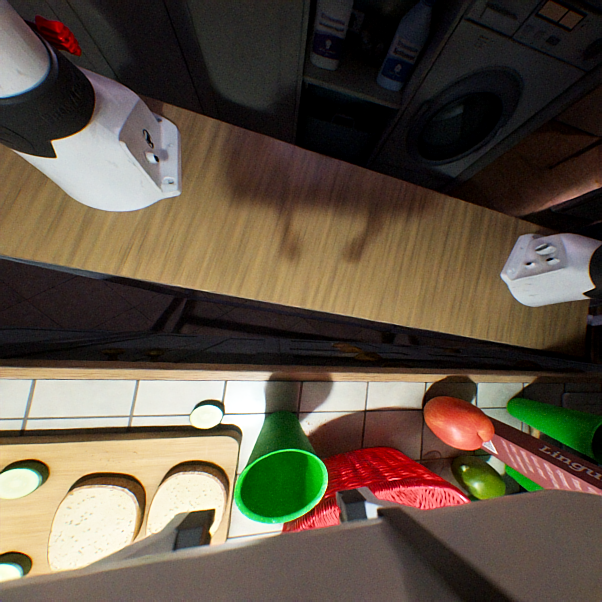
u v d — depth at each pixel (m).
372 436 0.299
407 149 1.096
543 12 0.608
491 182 1.553
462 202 0.410
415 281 0.376
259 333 1.141
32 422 0.222
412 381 0.317
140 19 0.656
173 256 0.297
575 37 0.655
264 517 0.168
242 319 1.127
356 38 0.822
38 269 0.956
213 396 0.259
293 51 0.705
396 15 0.858
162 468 0.228
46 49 0.161
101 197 0.260
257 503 0.175
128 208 0.284
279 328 1.165
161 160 0.292
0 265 0.929
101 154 0.215
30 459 0.206
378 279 0.361
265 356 0.520
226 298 1.117
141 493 0.219
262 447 0.186
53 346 0.468
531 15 0.617
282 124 0.972
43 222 0.268
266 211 0.328
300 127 1.140
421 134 1.001
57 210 0.272
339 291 0.345
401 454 0.289
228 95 0.865
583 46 0.674
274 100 0.873
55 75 0.162
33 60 0.150
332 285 0.343
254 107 0.908
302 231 0.338
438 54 0.688
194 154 0.311
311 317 1.070
